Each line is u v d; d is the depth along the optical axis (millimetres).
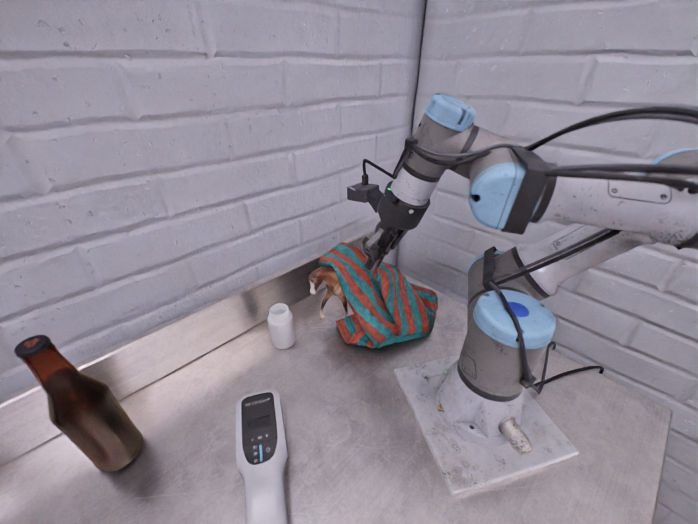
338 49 610
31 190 392
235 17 468
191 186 524
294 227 720
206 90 481
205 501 394
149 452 444
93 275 477
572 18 546
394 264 1122
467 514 382
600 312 696
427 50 746
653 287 610
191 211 541
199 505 391
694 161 332
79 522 376
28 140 372
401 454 441
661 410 496
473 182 316
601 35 528
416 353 595
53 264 438
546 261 384
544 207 301
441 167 421
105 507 389
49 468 427
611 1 505
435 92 771
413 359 583
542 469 424
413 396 506
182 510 386
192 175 518
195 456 439
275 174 627
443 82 748
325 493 401
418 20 723
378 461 433
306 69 581
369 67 680
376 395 520
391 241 520
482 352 384
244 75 510
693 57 468
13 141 364
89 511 386
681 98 492
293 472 422
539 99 625
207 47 459
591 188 291
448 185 845
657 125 522
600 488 405
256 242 663
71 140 398
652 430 469
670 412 493
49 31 349
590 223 308
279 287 658
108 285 498
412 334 625
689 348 607
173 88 451
